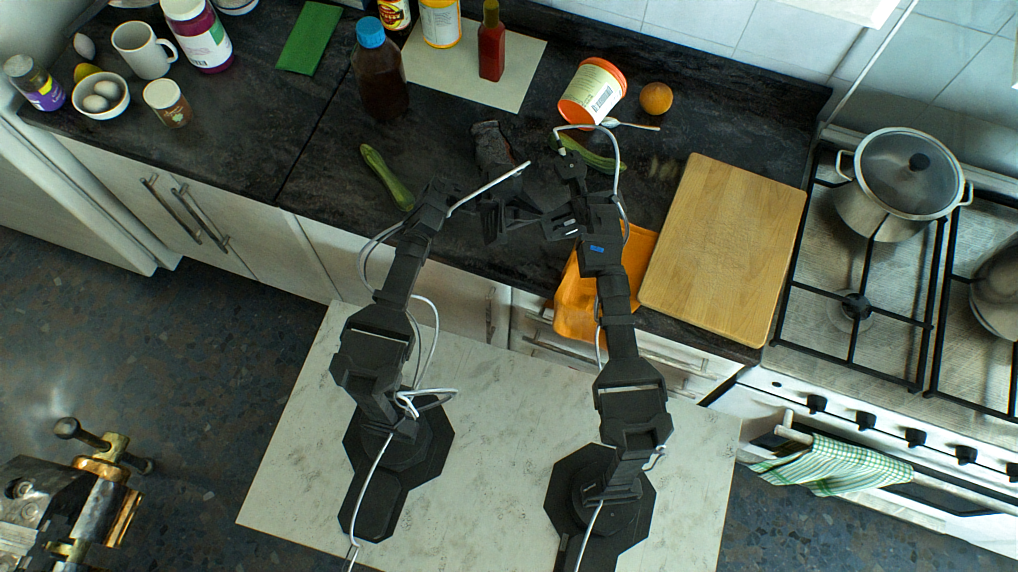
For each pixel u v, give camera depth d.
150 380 2.180
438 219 1.098
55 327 2.240
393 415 1.166
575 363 1.766
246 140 1.467
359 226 1.396
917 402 1.331
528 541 1.318
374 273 1.675
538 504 1.343
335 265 1.723
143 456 2.092
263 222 1.620
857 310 1.367
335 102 1.508
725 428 1.406
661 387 1.006
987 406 1.331
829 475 1.565
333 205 1.413
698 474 1.370
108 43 1.556
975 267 1.366
